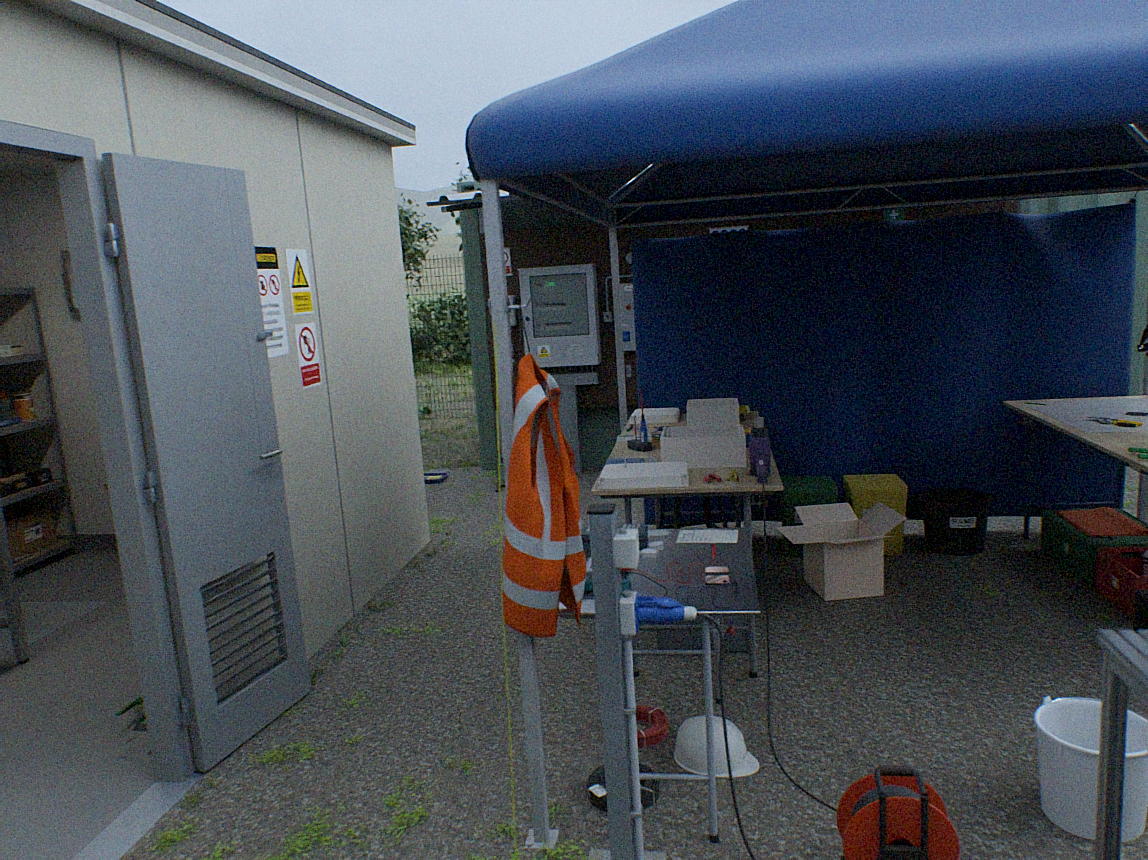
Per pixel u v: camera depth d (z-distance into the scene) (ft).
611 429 24.536
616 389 23.839
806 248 16.383
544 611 7.727
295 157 13.176
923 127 6.690
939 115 6.646
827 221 22.245
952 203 15.964
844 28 7.996
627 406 24.469
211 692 10.091
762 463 11.286
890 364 16.558
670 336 16.967
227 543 10.354
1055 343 15.960
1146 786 7.816
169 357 9.516
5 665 13.478
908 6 8.292
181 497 9.670
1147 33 6.715
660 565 9.262
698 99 6.923
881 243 16.156
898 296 16.255
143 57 9.675
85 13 8.427
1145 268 21.786
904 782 7.479
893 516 14.098
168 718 9.744
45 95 8.212
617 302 17.009
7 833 9.118
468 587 15.619
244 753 10.428
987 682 10.967
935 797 7.463
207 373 10.058
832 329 16.492
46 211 18.221
